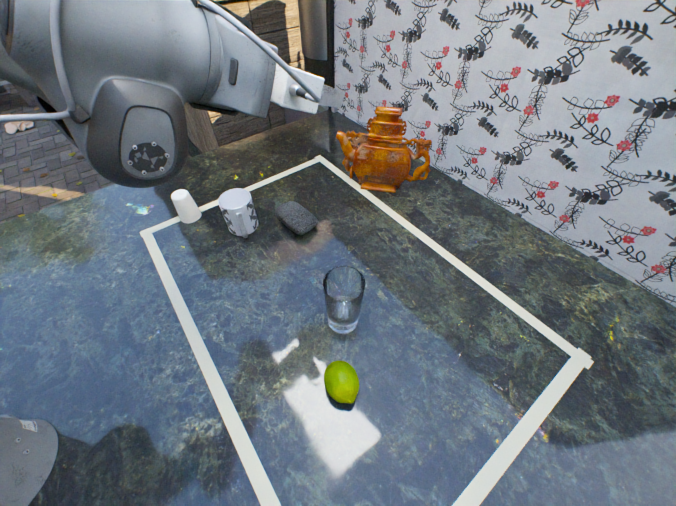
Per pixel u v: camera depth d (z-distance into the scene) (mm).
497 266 678
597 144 583
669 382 510
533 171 704
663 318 588
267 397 501
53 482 430
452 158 869
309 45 1321
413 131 939
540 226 753
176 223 784
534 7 562
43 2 192
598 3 494
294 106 329
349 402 467
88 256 712
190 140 2277
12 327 592
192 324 591
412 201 832
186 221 778
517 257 695
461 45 701
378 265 684
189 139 2287
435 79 795
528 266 677
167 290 645
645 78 492
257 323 591
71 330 586
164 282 659
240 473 434
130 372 531
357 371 528
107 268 687
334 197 847
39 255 716
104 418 483
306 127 1122
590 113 570
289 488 422
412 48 806
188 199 746
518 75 636
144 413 487
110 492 421
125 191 877
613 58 510
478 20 648
